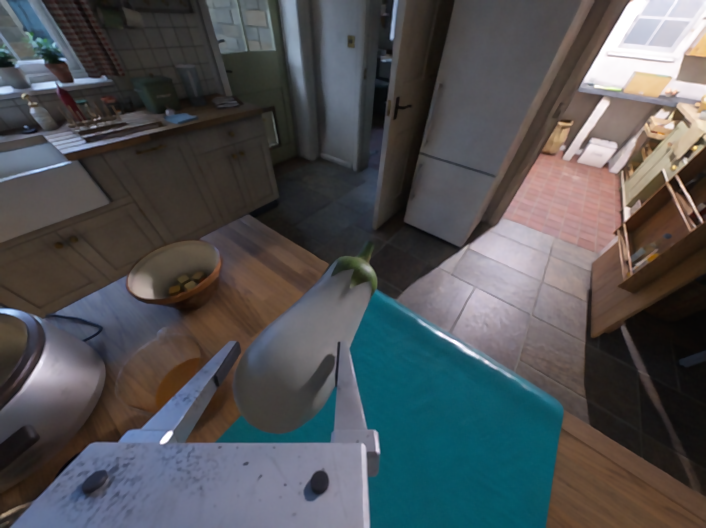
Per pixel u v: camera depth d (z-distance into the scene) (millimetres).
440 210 2008
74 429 396
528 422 454
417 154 2228
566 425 454
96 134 1275
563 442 435
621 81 3222
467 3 1227
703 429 1253
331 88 2688
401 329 578
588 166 3594
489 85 1361
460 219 1943
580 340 1592
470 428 444
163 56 1687
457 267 2010
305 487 76
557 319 1695
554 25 1097
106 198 1359
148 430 110
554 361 1482
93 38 1377
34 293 1334
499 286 1885
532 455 419
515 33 1186
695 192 1376
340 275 204
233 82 2332
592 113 3259
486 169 1618
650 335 1635
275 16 2341
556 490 389
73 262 1399
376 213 2159
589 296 1852
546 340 1579
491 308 1737
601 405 1318
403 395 479
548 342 1569
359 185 2901
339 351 166
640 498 385
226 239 777
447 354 539
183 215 1774
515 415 462
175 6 1600
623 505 379
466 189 1777
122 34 1495
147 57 1628
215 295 626
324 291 196
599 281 1841
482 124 1487
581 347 1554
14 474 341
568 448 429
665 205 1569
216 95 2021
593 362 1487
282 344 165
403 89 1545
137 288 534
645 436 1223
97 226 1409
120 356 508
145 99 1579
